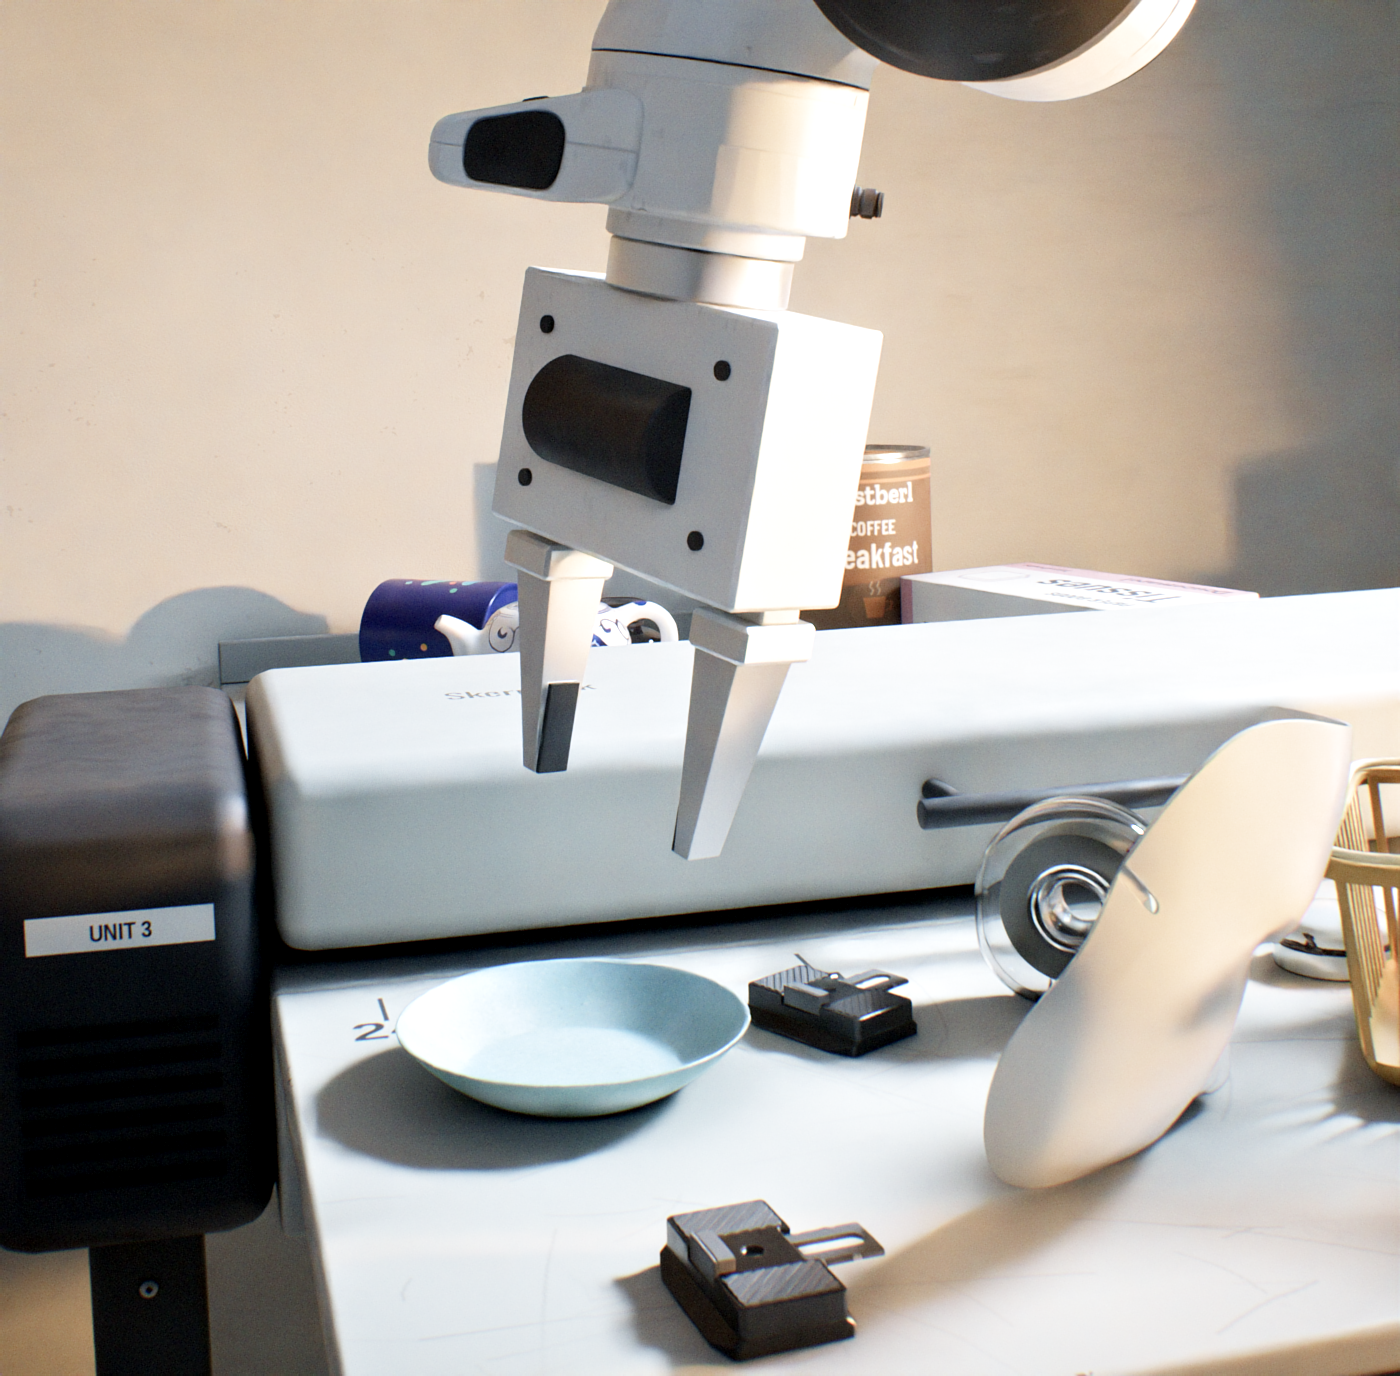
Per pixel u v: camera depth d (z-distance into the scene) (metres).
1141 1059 0.526
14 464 1.420
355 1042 0.687
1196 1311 0.478
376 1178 0.574
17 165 1.413
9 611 1.422
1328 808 0.560
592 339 0.620
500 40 1.489
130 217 1.432
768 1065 0.653
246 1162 0.745
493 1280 0.509
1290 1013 0.681
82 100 1.422
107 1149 0.731
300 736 0.811
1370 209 1.659
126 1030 0.731
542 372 0.620
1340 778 0.564
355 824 0.753
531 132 0.585
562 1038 0.674
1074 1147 0.537
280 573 1.465
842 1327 0.471
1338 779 0.563
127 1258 0.833
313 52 1.458
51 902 0.724
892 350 1.567
